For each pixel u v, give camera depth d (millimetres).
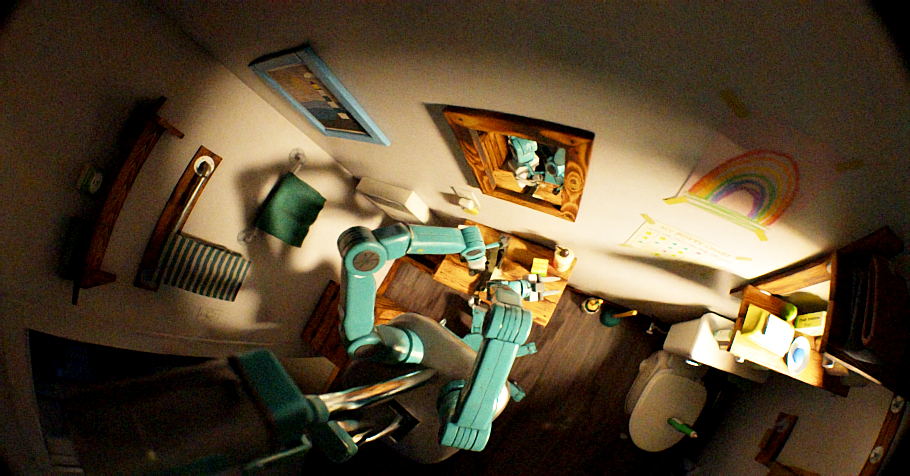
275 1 318
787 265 318
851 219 122
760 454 452
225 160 819
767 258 356
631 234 643
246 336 1160
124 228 557
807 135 128
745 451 570
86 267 435
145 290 670
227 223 922
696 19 133
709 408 1001
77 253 362
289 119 948
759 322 380
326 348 1419
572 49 264
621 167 435
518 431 1457
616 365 1422
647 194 460
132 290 621
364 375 879
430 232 651
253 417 188
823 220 178
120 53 312
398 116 630
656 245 616
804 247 248
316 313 1517
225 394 191
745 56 127
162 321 751
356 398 434
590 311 1535
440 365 818
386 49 401
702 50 161
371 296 640
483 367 549
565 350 1564
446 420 562
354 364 911
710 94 202
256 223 981
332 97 634
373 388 501
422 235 634
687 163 326
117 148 454
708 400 1056
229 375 182
